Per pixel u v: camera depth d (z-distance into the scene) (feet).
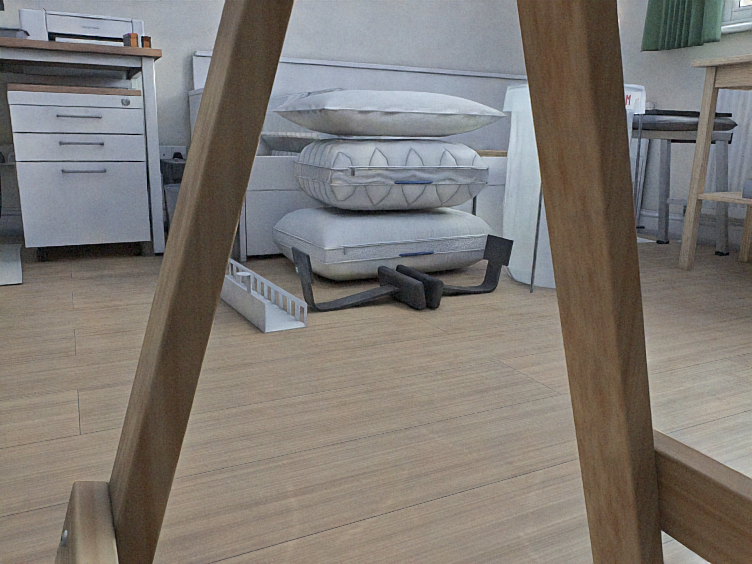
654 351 4.538
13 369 3.952
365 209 6.418
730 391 3.843
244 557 2.256
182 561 2.229
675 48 9.191
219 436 3.144
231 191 0.830
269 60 0.814
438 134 6.575
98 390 3.663
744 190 6.793
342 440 3.129
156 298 0.921
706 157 7.124
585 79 0.863
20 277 6.312
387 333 4.820
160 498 0.882
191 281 0.833
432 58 11.136
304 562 2.237
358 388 3.770
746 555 1.005
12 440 3.060
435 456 2.993
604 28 0.844
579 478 2.826
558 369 4.147
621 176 0.921
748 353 4.538
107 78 8.377
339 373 3.999
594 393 1.102
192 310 0.842
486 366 4.174
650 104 9.737
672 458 1.083
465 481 2.782
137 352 4.298
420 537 2.389
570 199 0.977
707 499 1.039
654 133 7.318
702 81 9.072
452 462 2.941
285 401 3.567
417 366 4.148
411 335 4.784
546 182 1.014
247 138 0.824
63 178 6.865
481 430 3.266
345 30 10.304
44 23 7.221
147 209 7.332
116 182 7.116
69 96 6.716
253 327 4.898
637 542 1.151
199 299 0.843
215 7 9.328
